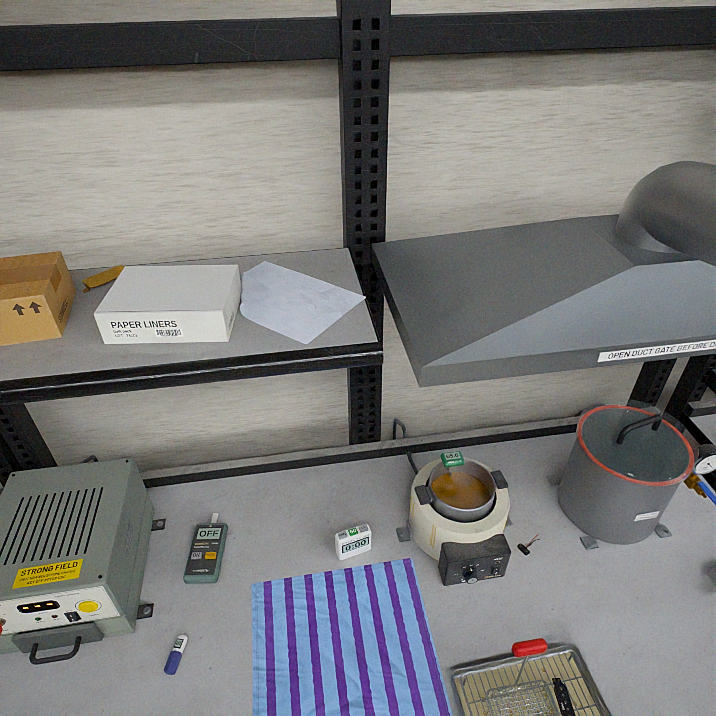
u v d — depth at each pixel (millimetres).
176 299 727
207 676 910
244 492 1211
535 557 1079
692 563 1066
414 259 865
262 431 1398
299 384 1319
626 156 1087
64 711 870
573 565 1064
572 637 955
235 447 1418
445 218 1107
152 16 819
